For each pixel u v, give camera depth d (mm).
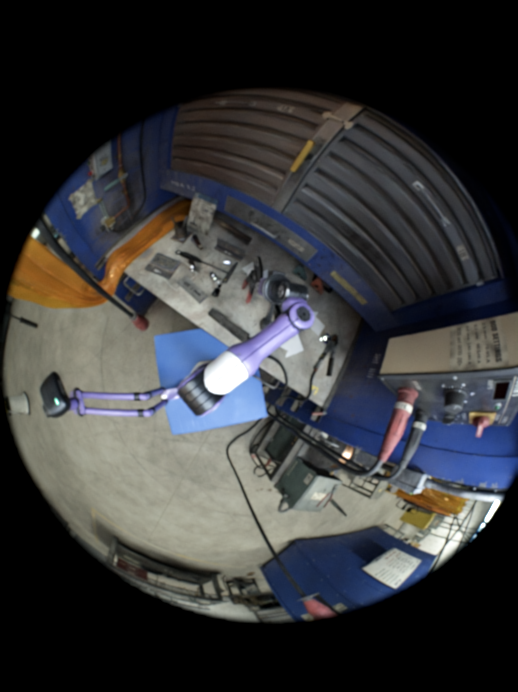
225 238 691
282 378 721
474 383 116
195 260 619
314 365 775
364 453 448
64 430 726
